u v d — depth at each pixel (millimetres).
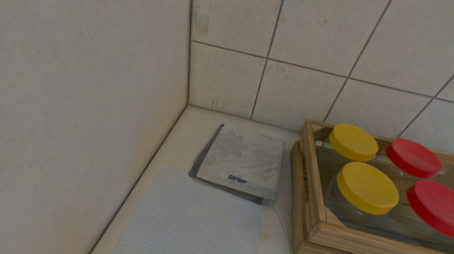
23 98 146
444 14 317
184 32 393
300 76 419
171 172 373
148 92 318
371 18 338
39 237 190
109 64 220
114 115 251
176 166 385
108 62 218
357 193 253
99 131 232
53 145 179
